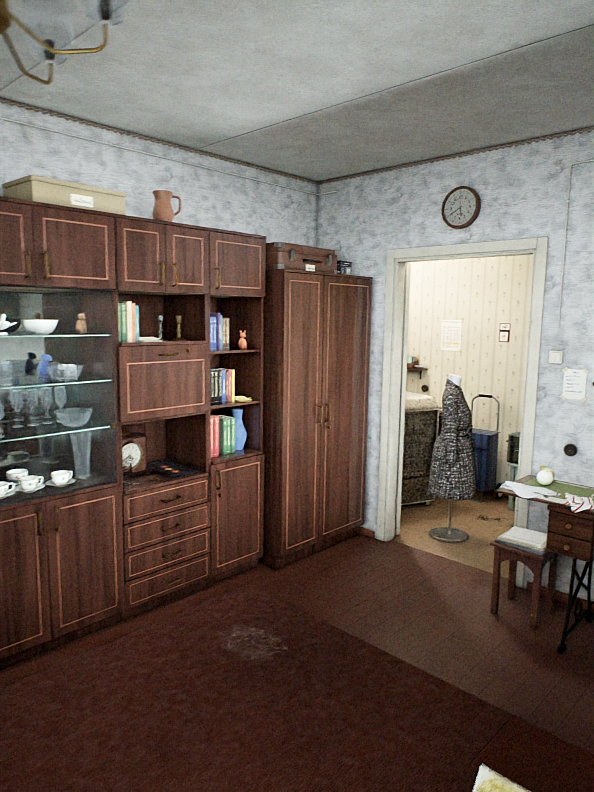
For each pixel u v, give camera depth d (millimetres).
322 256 3889
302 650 2890
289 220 4295
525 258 5112
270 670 2723
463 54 2288
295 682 2636
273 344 3634
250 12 1994
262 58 2348
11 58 2381
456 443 4140
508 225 3472
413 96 2729
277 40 2193
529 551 3113
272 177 4130
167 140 3472
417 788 2052
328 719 2397
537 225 3355
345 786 2056
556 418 3377
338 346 3955
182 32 2141
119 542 3034
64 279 2679
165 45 2247
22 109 2886
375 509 4361
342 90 2668
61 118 3028
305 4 1938
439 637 3034
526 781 2090
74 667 2725
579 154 3167
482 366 5481
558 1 1898
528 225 3391
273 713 2429
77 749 2213
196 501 3375
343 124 3139
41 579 2750
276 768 2134
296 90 2676
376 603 3386
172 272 3094
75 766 2130
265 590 3527
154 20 2057
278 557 3816
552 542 2894
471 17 2006
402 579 3701
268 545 3836
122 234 2863
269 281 3609
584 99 2736
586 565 3069
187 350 3194
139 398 3030
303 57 2334
